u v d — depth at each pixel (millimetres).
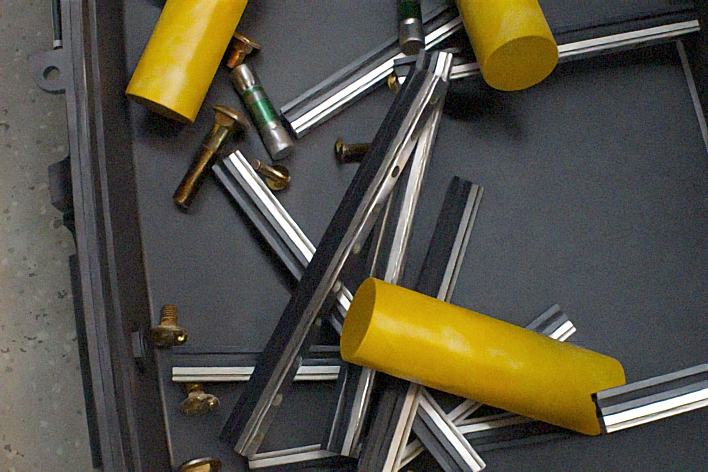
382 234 465
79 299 469
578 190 509
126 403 425
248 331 490
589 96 522
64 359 495
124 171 489
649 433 479
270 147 501
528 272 498
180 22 483
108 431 408
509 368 421
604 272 498
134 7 533
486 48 454
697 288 497
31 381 492
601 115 519
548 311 469
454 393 430
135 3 533
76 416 488
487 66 458
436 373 417
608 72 525
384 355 410
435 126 473
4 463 482
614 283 497
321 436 478
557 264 499
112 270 440
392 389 440
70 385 492
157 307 493
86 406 458
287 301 494
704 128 517
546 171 511
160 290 495
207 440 477
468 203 493
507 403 430
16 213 513
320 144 514
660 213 506
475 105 520
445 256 476
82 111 441
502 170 511
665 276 498
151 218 504
